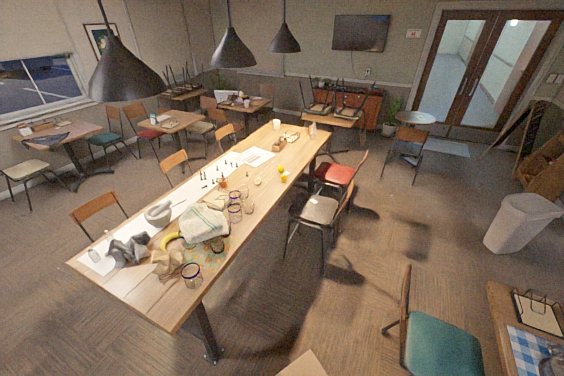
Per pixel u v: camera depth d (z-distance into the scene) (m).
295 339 1.858
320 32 4.770
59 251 2.555
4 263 2.434
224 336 1.877
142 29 4.278
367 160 4.113
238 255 2.505
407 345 1.416
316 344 1.830
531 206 2.195
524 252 2.525
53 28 3.249
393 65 4.512
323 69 5.103
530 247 2.579
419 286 2.215
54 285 2.235
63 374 1.682
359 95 4.696
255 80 5.945
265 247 2.590
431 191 3.393
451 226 2.836
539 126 3.662
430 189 3.432
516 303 1.309
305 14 4.725
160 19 4.521
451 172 3.795
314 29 4.790
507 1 3.478
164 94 4.554
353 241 2.654
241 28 5.393
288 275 2.312
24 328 1.929
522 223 2.215
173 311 1.116
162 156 4.250
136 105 3.941
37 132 3.240
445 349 1.376
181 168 3.918
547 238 2.681
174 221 1.599
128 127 4.553
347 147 4.513
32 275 2.321
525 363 1.090
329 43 4.799
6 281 2.270
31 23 3.055
